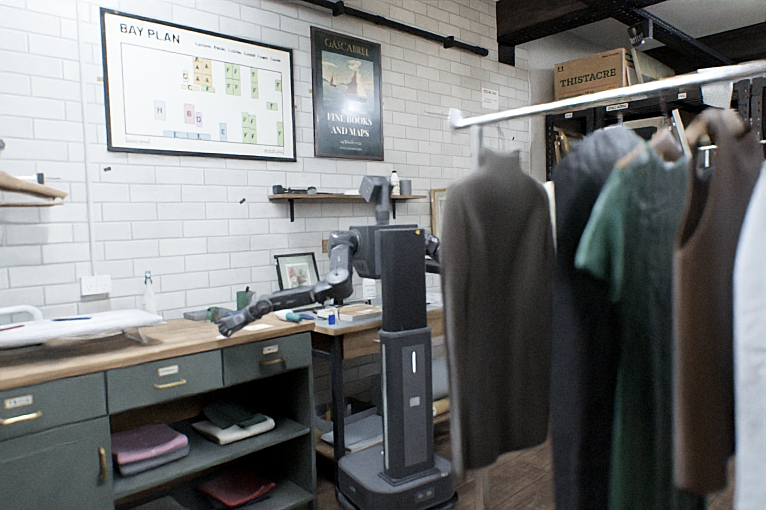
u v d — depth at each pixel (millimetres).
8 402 1669
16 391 1684
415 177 3737
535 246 1498
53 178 2108
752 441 821
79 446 1804
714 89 3790
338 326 2572
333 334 2515
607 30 5063
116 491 1934
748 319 825
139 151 2489
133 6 2469
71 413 1789
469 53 4098
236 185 2835
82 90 2321
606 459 1141
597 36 5227
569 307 1032
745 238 830
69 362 1827
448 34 3931
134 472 2045
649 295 1078
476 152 1461
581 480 1076
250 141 2871
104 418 1858
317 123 3159
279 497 2471
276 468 2718
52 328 1881
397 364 2238
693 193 971
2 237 2158
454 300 1275
